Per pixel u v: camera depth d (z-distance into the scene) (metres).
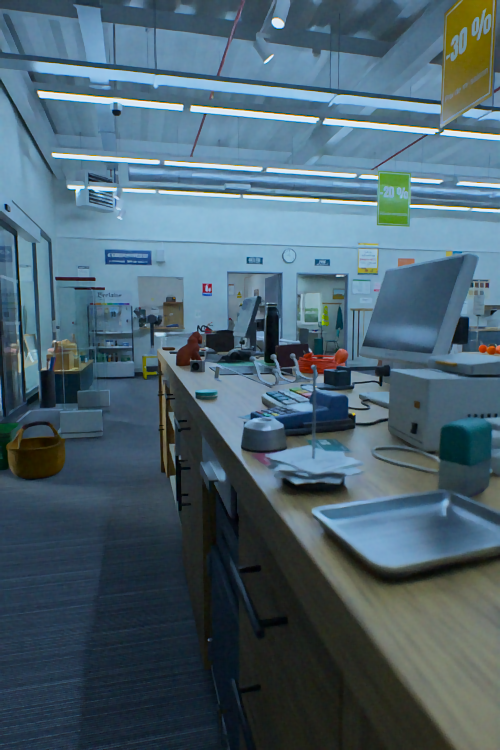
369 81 6.059
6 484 3.363
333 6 5.061
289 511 0.528
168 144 8.780
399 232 10.763
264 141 8.722
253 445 0.763
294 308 10.418
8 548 2.417
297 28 5.342
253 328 2.899
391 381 0.860
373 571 0.402
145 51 5.867
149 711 1.407
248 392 1.400
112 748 1.285
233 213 9.907
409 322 1.134
